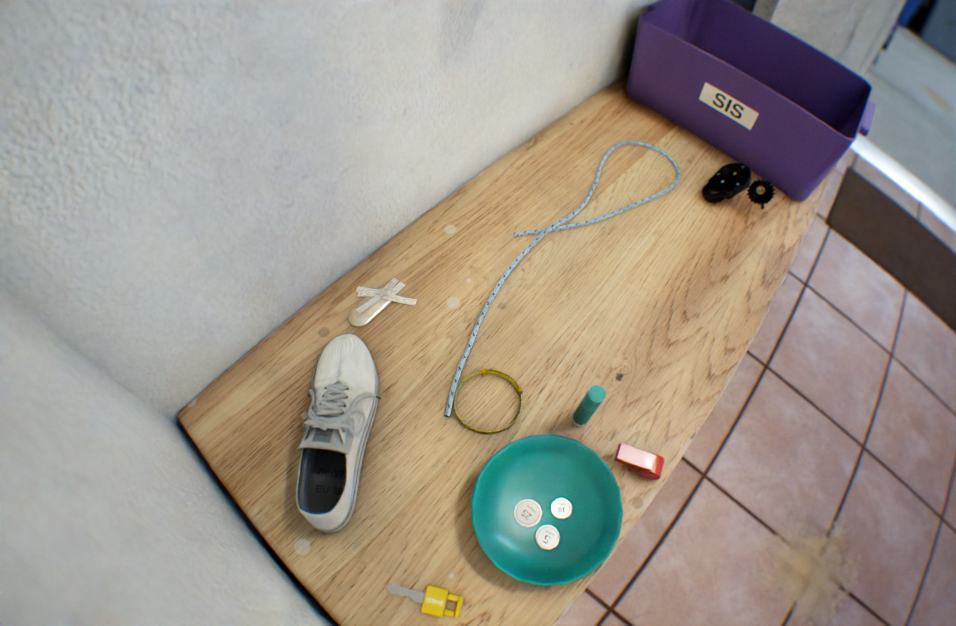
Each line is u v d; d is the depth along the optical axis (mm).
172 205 307
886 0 930
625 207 595
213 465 409
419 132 481
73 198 239
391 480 415
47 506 140
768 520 821
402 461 425
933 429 918
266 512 391
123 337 333
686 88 647
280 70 311
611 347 495
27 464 145
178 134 278
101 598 131
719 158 672
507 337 496
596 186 619
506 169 627
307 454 384
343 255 512
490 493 402
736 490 855
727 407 949
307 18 298
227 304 414
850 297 1123
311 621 329
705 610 734
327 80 350
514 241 563
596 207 599
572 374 477
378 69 383
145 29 215
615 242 570
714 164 663
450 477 419
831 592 734
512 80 545
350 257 524
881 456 886
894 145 1573
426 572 374
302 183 401
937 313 1108
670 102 685
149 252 313
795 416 940
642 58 664
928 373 1004
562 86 645
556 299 523
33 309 250
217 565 264
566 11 530
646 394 468
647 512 834
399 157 482
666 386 474
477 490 385
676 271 552
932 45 2477
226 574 265
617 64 734
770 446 904
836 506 830
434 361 479
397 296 514
